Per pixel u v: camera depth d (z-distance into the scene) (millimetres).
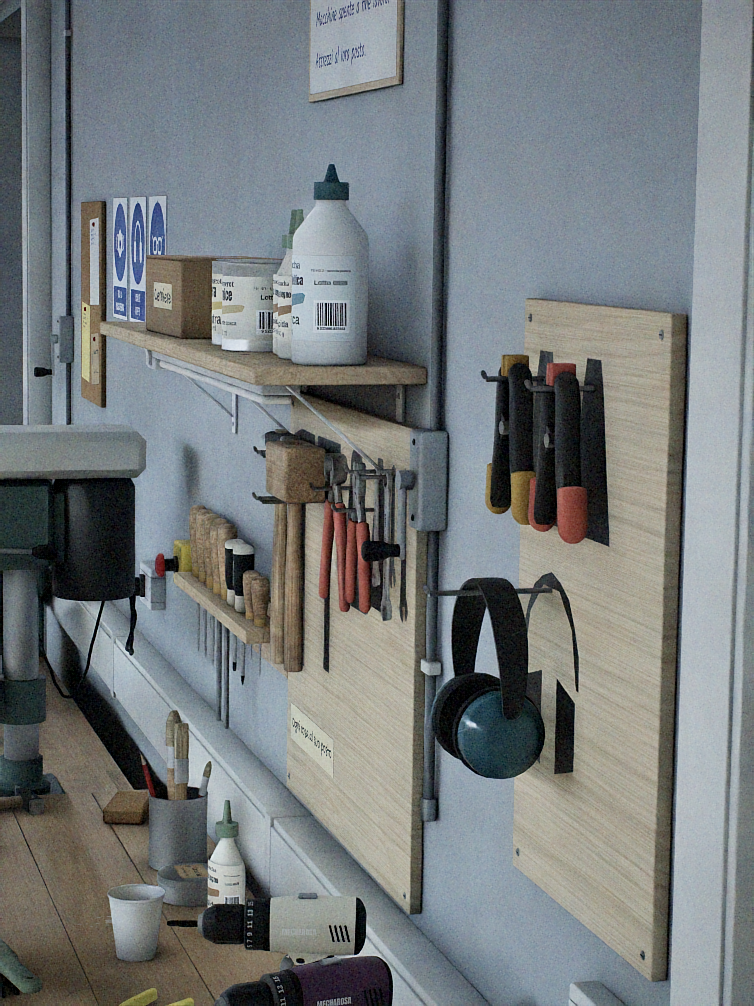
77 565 3835
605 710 1984
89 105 5010
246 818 3244
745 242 1585
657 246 1893
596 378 1990
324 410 2939
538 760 2156
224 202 3610
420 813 2536
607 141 1999
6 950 2691
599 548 1991
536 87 2176
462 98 2401
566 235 2103
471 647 2174
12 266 7361
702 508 1662
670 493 1846
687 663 1694
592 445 2003
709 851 1662
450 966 2482
